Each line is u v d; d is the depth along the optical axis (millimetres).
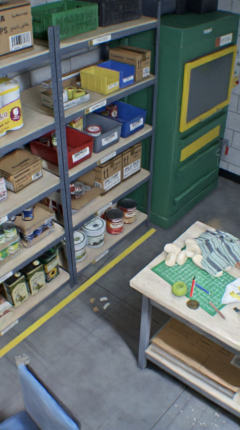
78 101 2694
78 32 2479
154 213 4027
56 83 2411
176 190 3860
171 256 2361
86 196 3183
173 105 3267
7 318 3030
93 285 3470
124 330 3119
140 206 4110
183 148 3627
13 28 2089
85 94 2714
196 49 3124
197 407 2621
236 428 2491
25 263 2870
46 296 3230
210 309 2138
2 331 2971
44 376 2799
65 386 2743
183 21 3078
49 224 3022
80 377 2801
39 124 2482
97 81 2815
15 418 2095
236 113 4245
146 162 3720
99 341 3039
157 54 3029
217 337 2042
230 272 2348
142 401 2662
